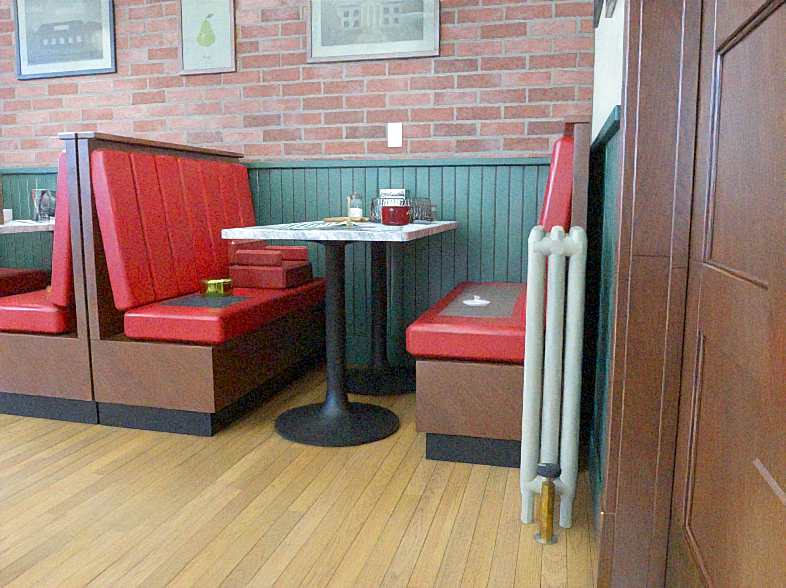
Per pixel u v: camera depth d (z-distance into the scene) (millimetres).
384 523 1700
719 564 974
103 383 2383
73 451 2177
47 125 3663
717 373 1043
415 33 3062
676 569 1219
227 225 3072
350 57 3151
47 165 3701
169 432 2363
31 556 1522
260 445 2246
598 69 2570
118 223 2302
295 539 1619
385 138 3187
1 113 3737
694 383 1156
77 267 2341
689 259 1230
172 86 3434
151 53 3439
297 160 3316
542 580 1437
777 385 350
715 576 993
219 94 3372
